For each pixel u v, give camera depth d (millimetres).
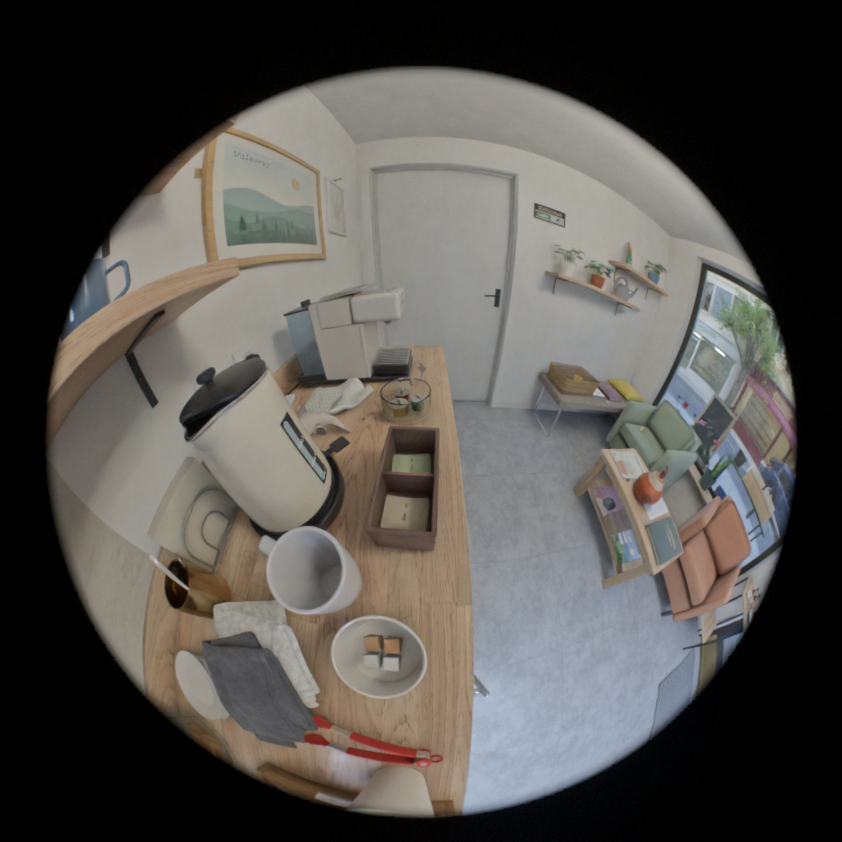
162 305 63
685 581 362
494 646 671
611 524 916
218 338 276
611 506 996
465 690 120
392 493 308
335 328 429
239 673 73
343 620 183
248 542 240
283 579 152
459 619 187
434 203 796
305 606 141
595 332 1282
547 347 1472
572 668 467
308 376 521
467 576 225
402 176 626
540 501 1243
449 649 161
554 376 1421
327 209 486
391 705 106
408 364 519
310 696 92
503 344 1493
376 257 1070
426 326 1506
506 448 1584
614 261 739
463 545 255
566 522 1113
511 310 1283
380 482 263
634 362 1380
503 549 1047
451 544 257
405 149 417
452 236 982
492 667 587
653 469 850
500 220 845
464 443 1630
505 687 489
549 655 569
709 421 1046
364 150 394
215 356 280
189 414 118
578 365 1545
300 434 226
